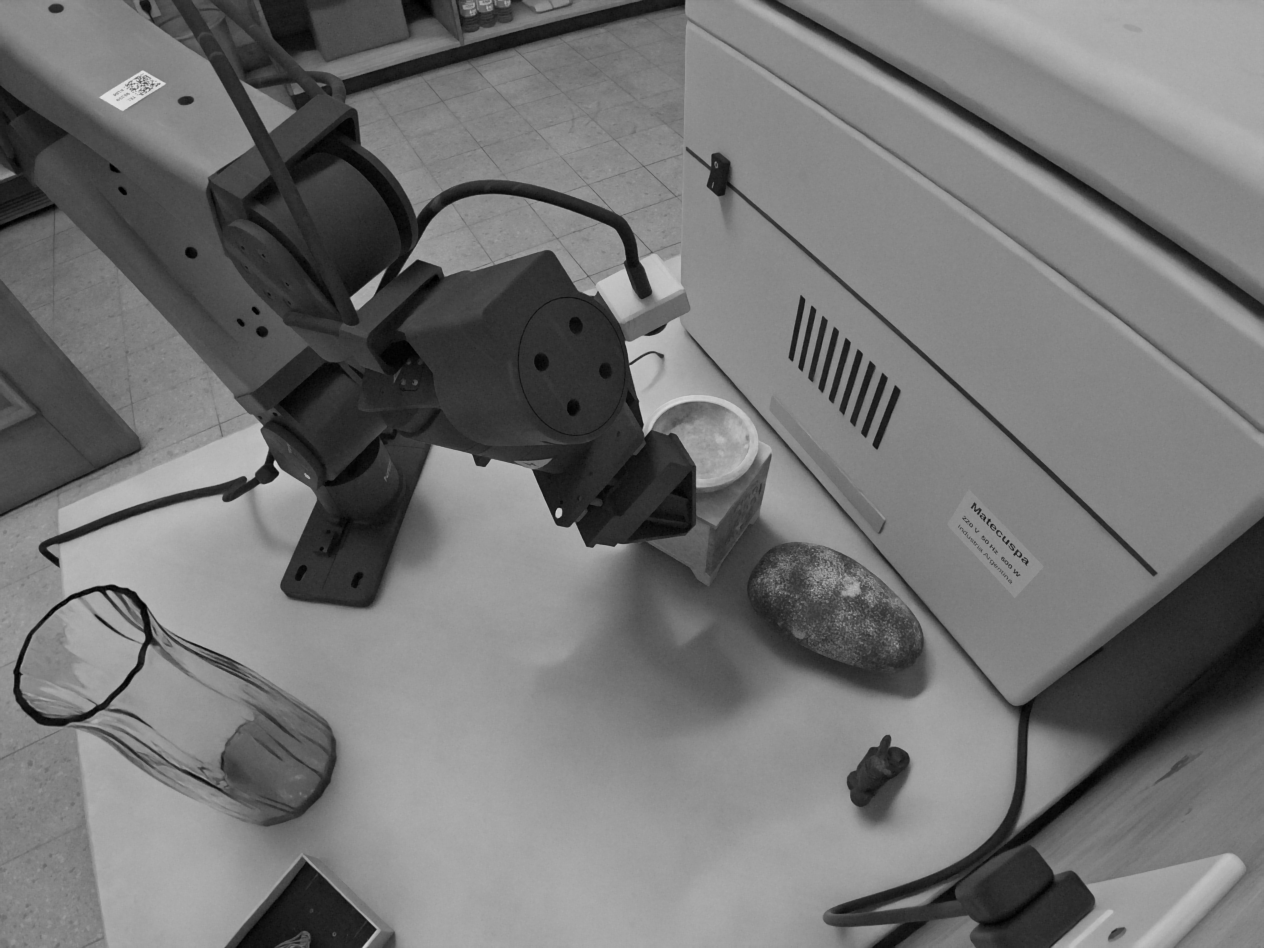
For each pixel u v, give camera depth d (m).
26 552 1.434
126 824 0.434
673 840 0.430
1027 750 0.455
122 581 0.540
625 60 2.663
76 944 1.008
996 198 0.307
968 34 0.281
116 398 1.692
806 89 0.384
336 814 0.441
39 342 1.290
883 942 0.445
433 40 2.610
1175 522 0.294
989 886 0.214
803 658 0.497
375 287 1.902
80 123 0.284
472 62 2.692
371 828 0.436
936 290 0.366
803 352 0.506
